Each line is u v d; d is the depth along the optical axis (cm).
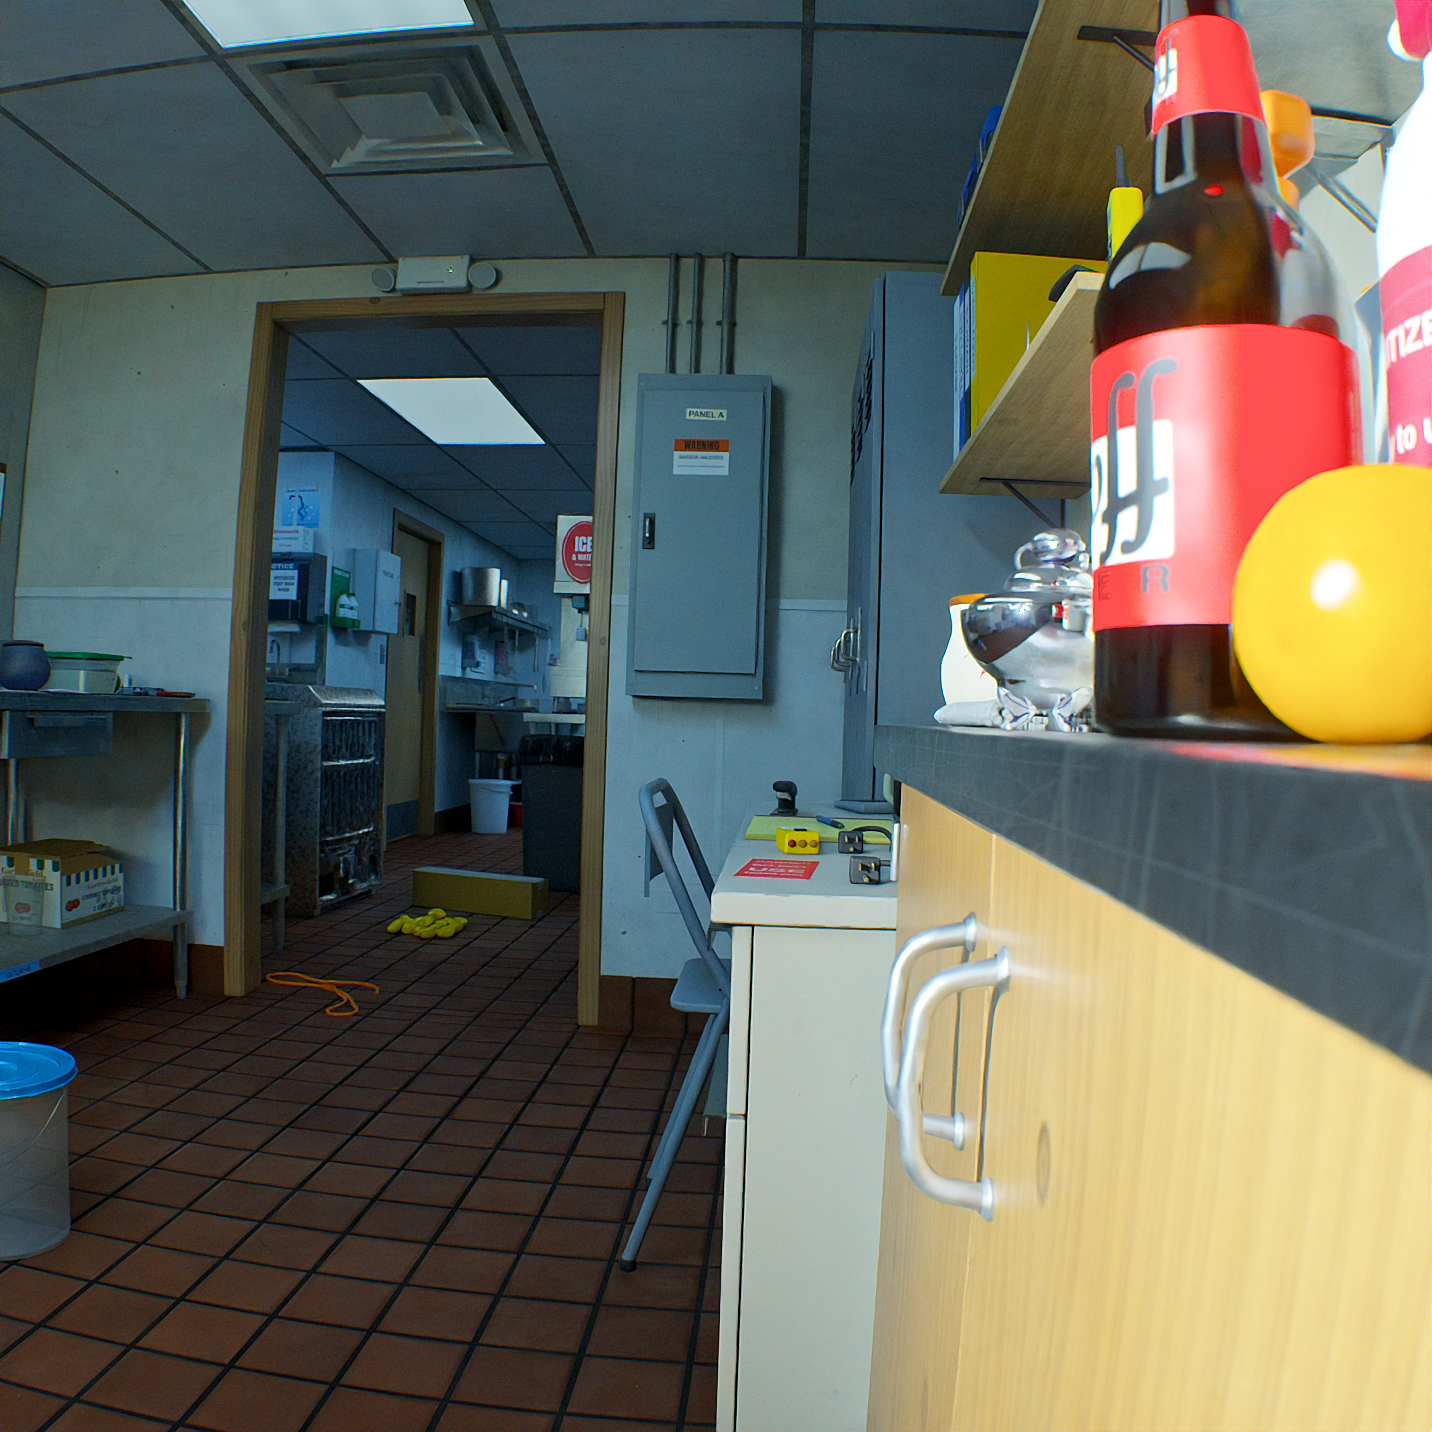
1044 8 122.0
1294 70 86.6
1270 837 17.3
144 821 333.9
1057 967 41.2
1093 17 122.8
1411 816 13.0
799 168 269.7
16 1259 154.6
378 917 475.7
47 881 281.0
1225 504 31.4
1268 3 77.6
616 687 328.1
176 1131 218.3
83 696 262.2
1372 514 22.8
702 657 315.1
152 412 337.0
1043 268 177.3
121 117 233.6
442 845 737.0
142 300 338.3
